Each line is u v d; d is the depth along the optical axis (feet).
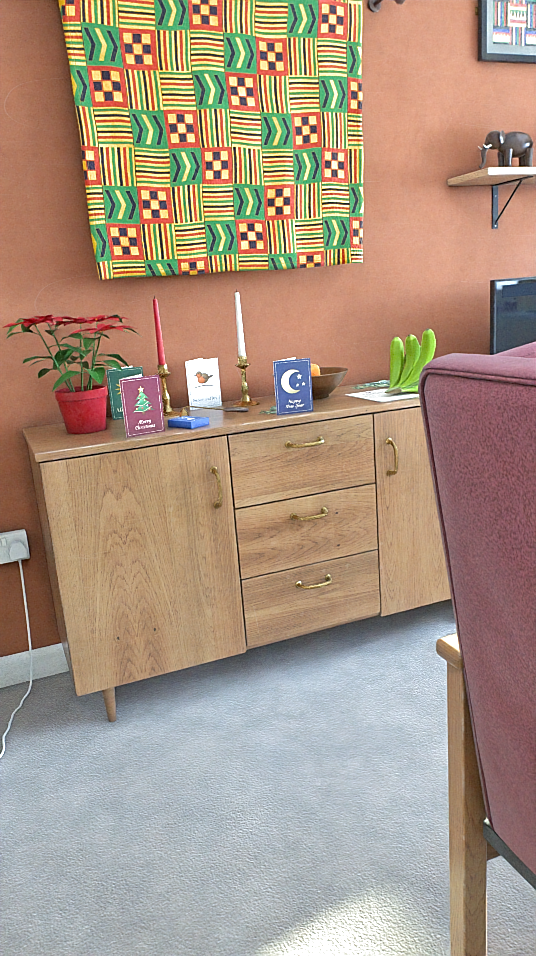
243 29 6.668
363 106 7.548
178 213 6.789
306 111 7.057
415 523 7.124
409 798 5.314
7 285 6.623
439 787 5.404
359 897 4.487
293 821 5.174
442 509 2.922
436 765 5.652
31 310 6.745
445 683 6.790
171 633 6.373
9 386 6.812
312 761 5.816
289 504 6.548
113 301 7.007
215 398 7.282
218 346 7.500
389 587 7.168
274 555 6.600
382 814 5.174
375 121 7.633
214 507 6.269
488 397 2.428
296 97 6.990
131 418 5.953
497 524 2.553
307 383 6.486
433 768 5.620
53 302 6.803
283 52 6.857
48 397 6.966
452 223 8.239
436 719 6.244
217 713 6.591
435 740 5.960
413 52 7.631
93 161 6.393
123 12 6.256
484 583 2.778
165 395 6.908
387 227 7.942
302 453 6.489
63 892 4.703
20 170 6.466
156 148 6.591
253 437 6.276
